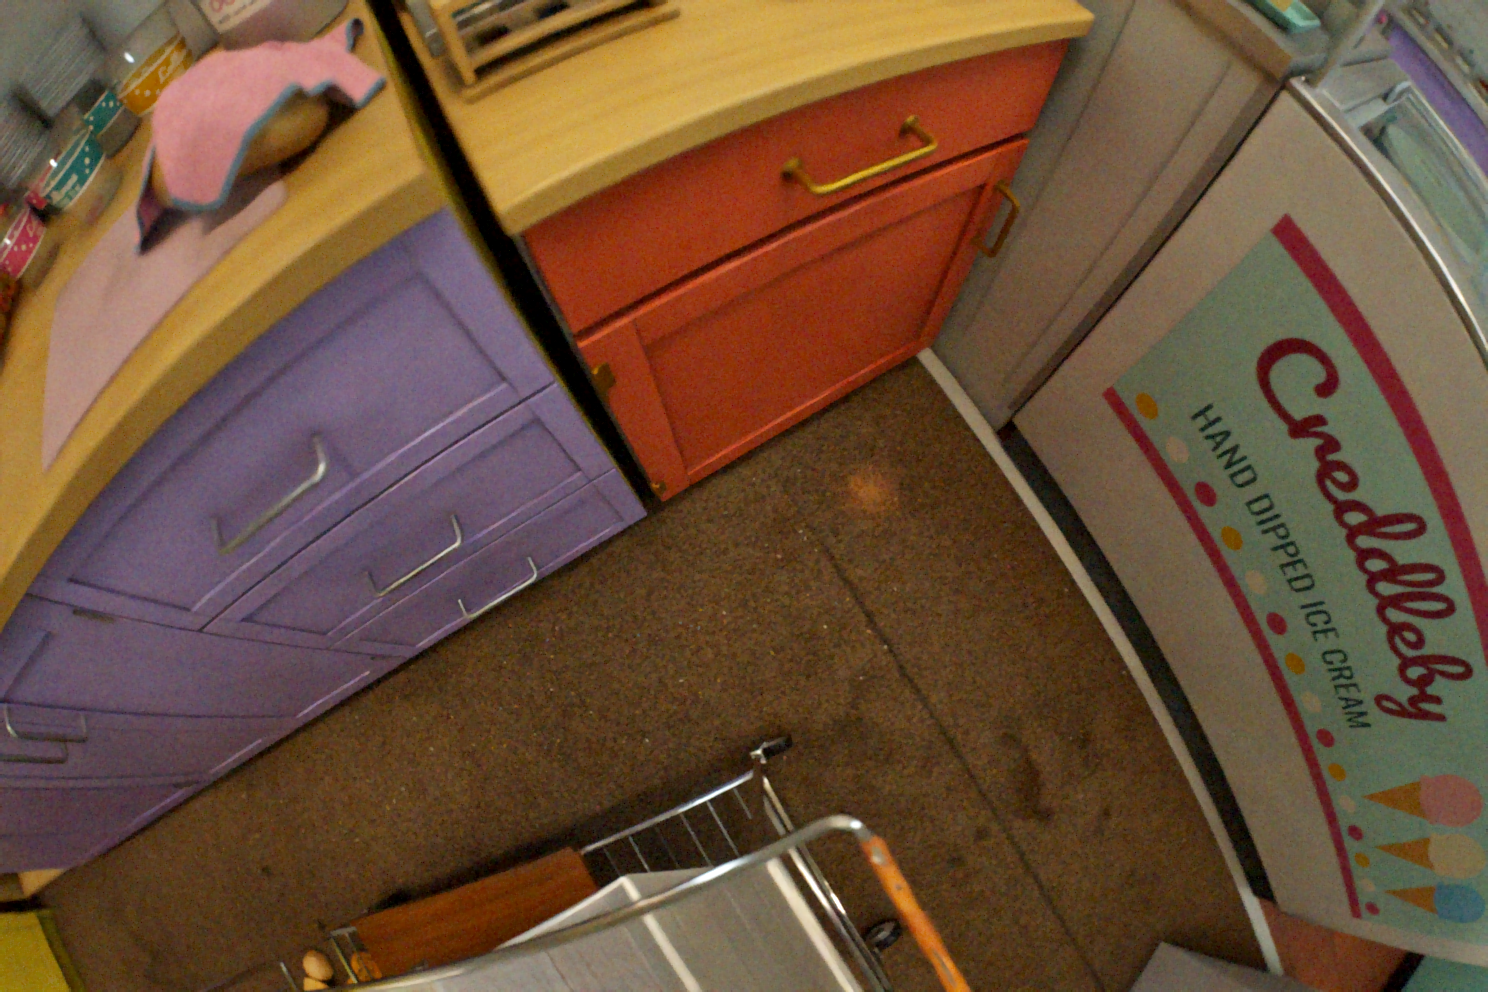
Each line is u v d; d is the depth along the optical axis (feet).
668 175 1.286
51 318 0.868
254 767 3.093
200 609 1.438
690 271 1.669
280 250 0.822
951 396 3.762
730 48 1.195
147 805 2.386
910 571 3.453
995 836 2.974
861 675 3.289
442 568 2.342
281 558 1.555
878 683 3.272
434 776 3.132
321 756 3.144
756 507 3.585
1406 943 1.074
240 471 1.183
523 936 1.540
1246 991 1.678
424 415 1.510
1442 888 0.914
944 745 3.153
